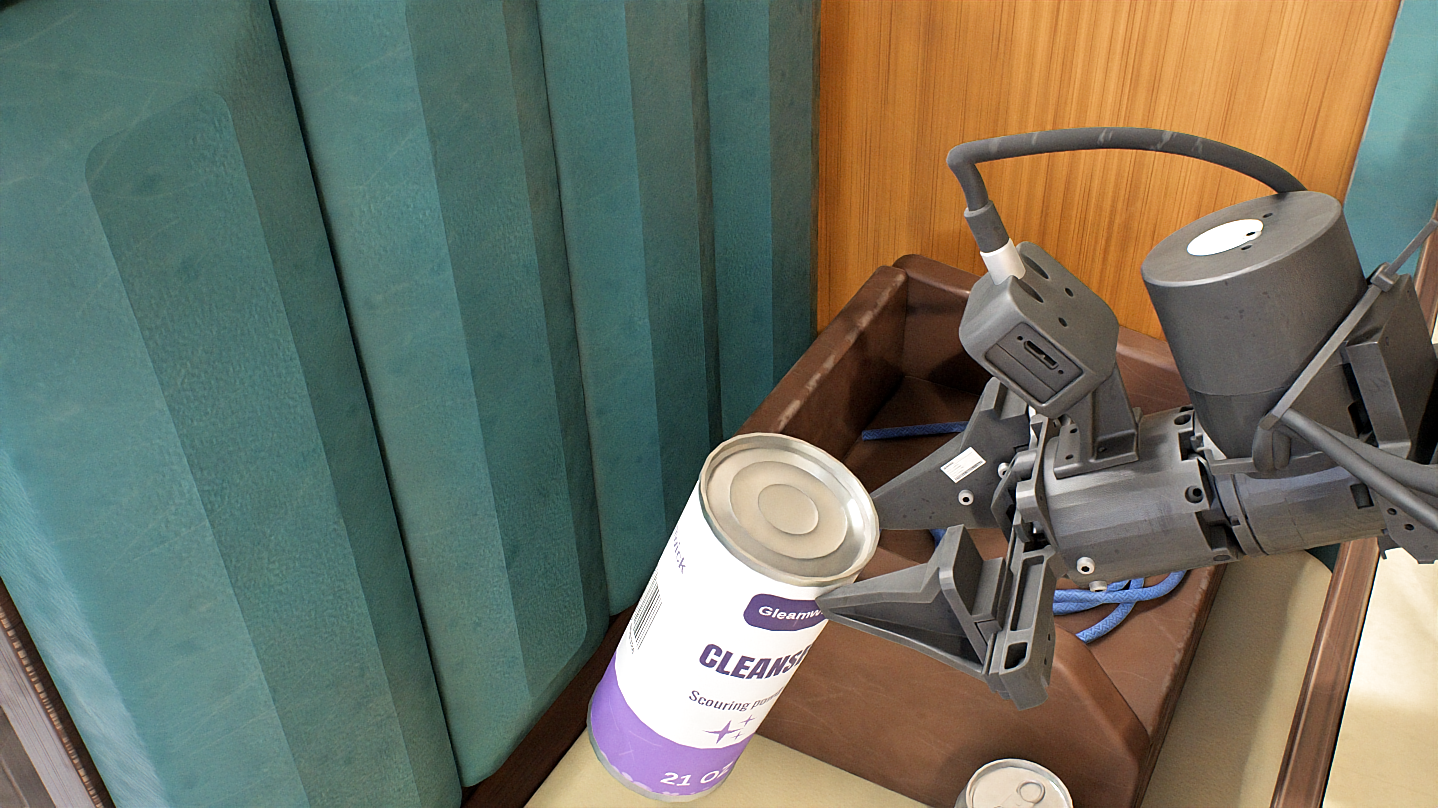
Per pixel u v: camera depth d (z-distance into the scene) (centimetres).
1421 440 41.2
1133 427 46.4
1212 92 92.8
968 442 53.5
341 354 61.8
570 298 78.7
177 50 48.7
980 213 43.0
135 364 50.4
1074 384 43.7
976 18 98.2
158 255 49.8
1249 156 43.0
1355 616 58.2
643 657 58.0
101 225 47.3
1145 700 77.9
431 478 70.8
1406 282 42.0
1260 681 92.8
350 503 64.1
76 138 45.7
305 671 64.2
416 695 74.6
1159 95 94.7
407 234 62.9
